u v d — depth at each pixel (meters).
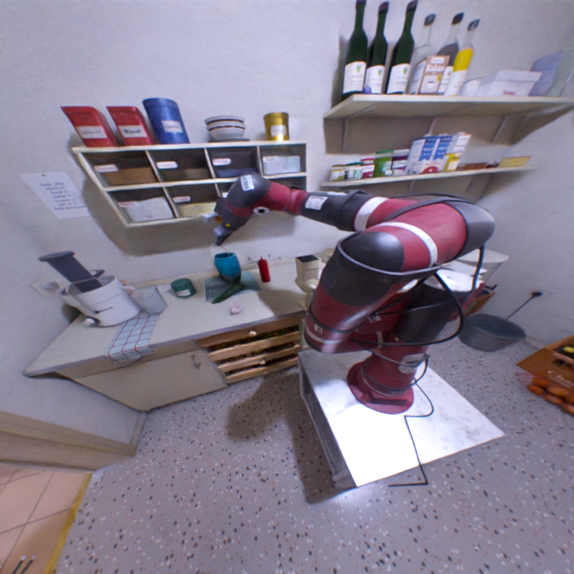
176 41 0.623
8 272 0.712
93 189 0.802
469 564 0.650
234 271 1.012
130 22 0.579
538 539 0.683
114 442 0.897
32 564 0.713
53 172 0.737
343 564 0.667
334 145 0.943
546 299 1.269
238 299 0.952
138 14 0.574
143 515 0.802
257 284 1.077
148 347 0.713
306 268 0.695
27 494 0.885
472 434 0.531
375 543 0.700
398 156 0.970
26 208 0.783
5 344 0.637
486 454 0.893
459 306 0.240
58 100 0.634
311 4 0.650
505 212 1.323
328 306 0.299
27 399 0.646
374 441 0.533
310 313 0.373
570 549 0.661
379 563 0.664
